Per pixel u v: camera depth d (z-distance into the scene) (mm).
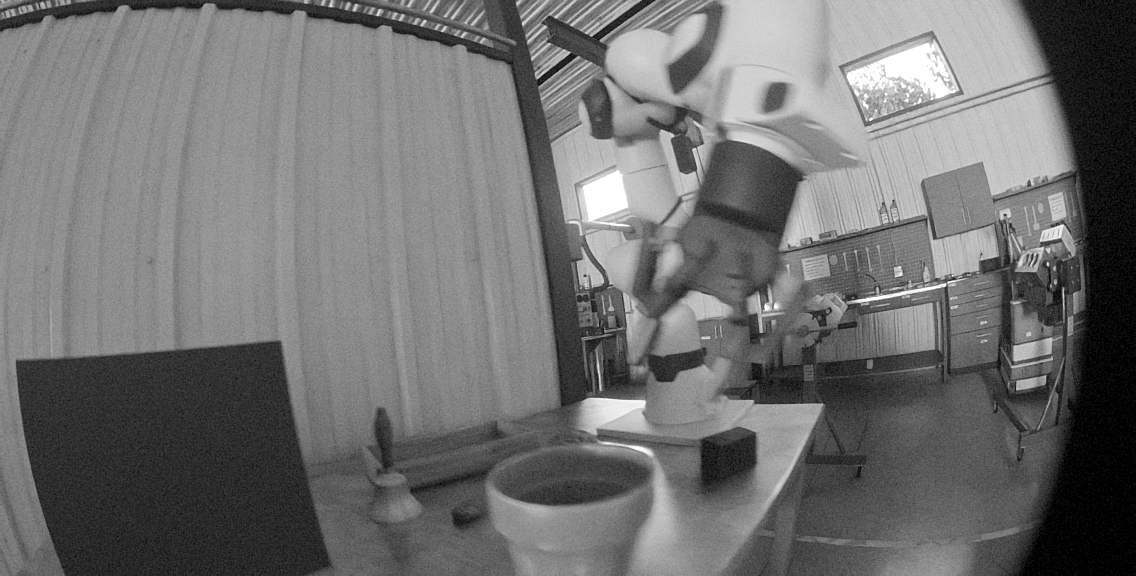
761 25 168
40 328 497
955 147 1340
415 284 942
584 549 217
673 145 3100
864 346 2626
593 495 327
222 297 720
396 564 358
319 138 866
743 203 190
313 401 781
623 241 5788
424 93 1044
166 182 665
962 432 750
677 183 4854
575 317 1165
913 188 1965
